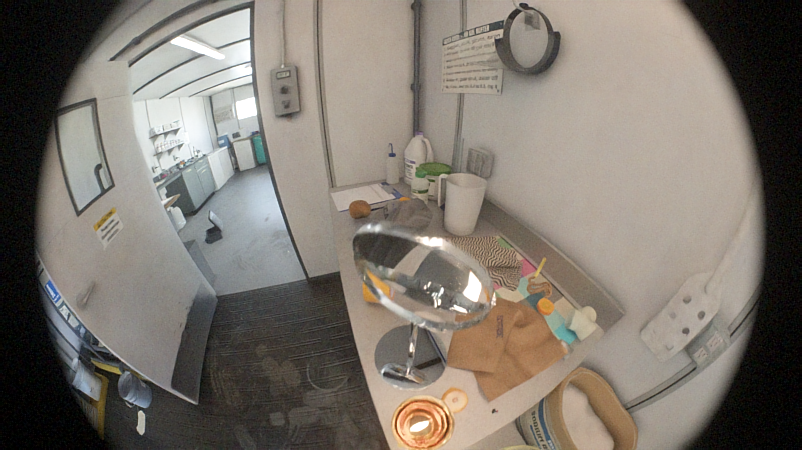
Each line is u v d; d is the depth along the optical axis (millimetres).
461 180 743
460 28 616
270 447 584
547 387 292
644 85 166
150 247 688
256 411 743
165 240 844
